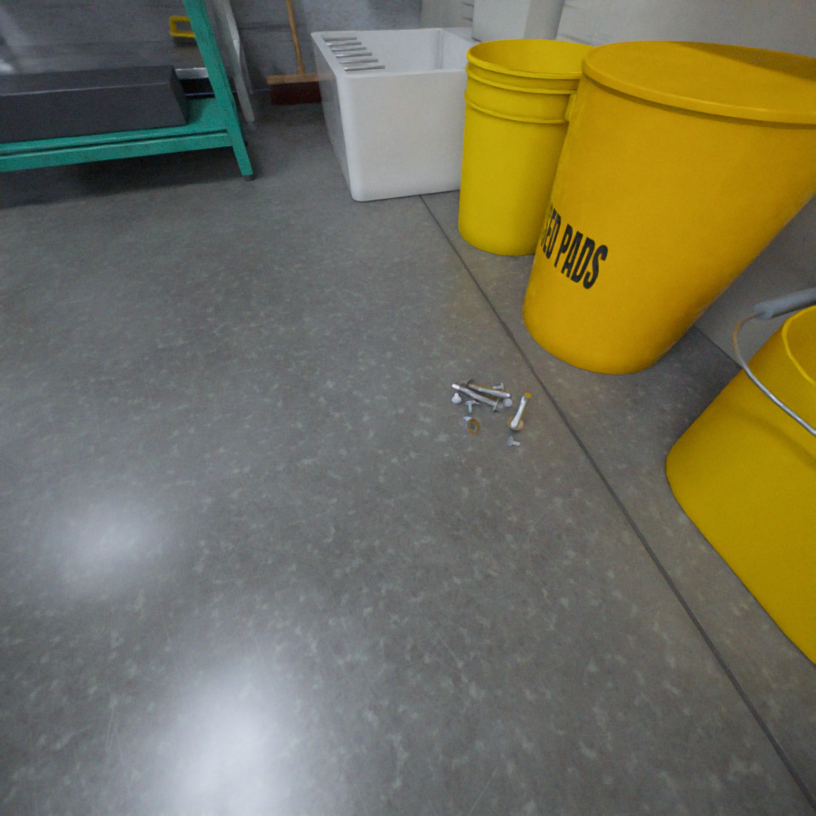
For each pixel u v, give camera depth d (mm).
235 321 756
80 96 941
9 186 1124
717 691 397
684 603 449
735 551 455
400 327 751
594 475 553
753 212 419
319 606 442
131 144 1000
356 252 921
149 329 738
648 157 415
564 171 534
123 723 375
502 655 414
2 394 632
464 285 842
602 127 442
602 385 662
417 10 1754
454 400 627
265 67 1751
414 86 899
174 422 602
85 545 481
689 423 613
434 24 1632
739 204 411
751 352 668
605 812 342
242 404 626
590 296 572
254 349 707
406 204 1084
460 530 500
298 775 354
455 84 921
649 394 651
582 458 570
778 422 363
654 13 704
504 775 356
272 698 389
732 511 441
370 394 643
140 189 1122
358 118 917
